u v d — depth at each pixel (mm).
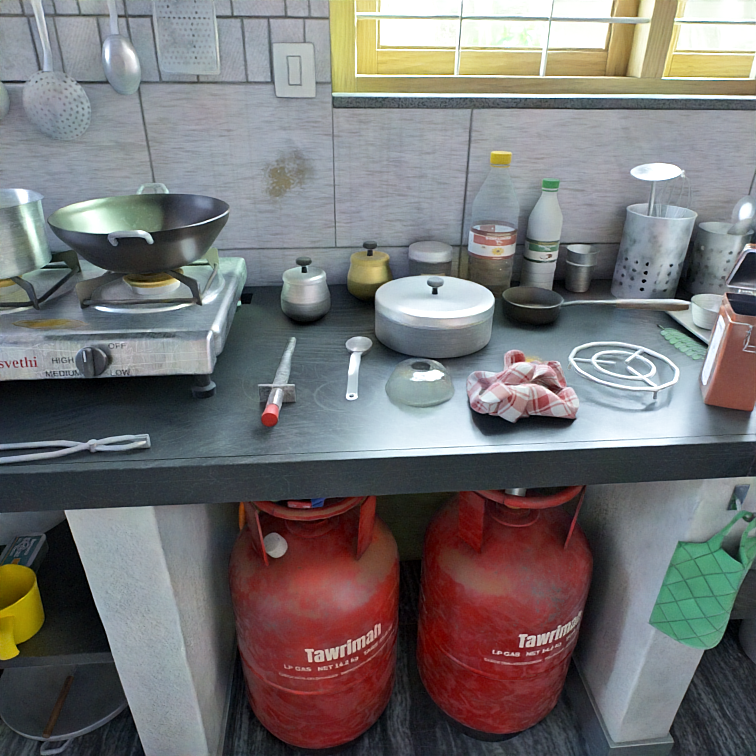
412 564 1643
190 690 941
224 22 995
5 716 1170
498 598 970
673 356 954
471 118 1102
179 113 1055
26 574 962
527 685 1063
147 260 823
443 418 785
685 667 1020
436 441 738
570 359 893
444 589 1029
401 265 1228
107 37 962
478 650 1032
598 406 815
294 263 1207
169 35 997
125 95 1034
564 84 1180
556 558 1000
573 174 1166
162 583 821
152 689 930
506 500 923
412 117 1091
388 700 1175
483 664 1044
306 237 1183
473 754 1195
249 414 790
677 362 935
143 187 1013
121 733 1226
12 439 735
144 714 959
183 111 1054
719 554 845
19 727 1166
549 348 976
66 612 987
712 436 752
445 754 1194
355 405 813
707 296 1076
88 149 1071
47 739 1126
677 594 902
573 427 768
